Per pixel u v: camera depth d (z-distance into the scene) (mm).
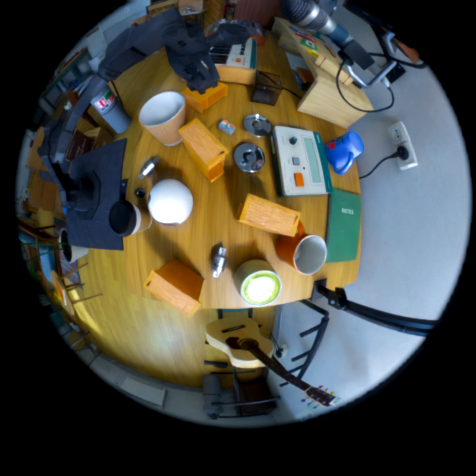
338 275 347
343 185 391
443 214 86
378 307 230
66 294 267
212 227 315
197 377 695
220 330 687
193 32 90
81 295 622
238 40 136
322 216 362
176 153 325
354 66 303
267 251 326
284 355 627
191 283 237
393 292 200
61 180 174
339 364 218
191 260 297
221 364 773
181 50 106
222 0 554
